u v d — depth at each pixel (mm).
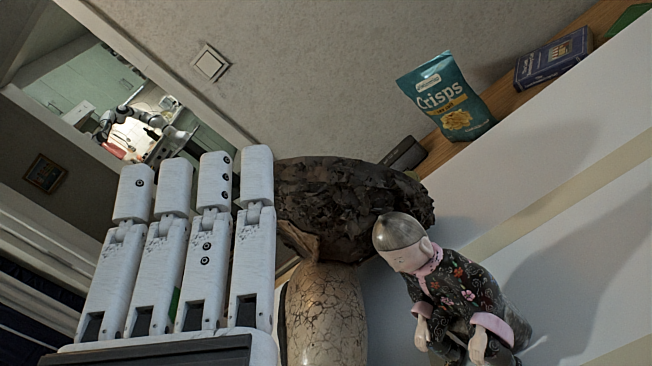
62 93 4293
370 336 467
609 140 395
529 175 442
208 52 1160
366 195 374
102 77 4921
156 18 1122
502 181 466
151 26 1134
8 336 1593
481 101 1006
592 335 301
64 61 5103
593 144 406
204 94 1239
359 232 375
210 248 169
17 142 3291
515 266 385
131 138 5142
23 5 2731
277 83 1218
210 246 169
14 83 4338
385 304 481
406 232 289
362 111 1263
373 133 1303
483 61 1176
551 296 342
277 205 427
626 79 426
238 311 152
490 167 496
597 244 340
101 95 4717
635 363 271
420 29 1131
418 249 294
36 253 1536
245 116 1276
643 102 393
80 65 4761
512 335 308
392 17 1115
